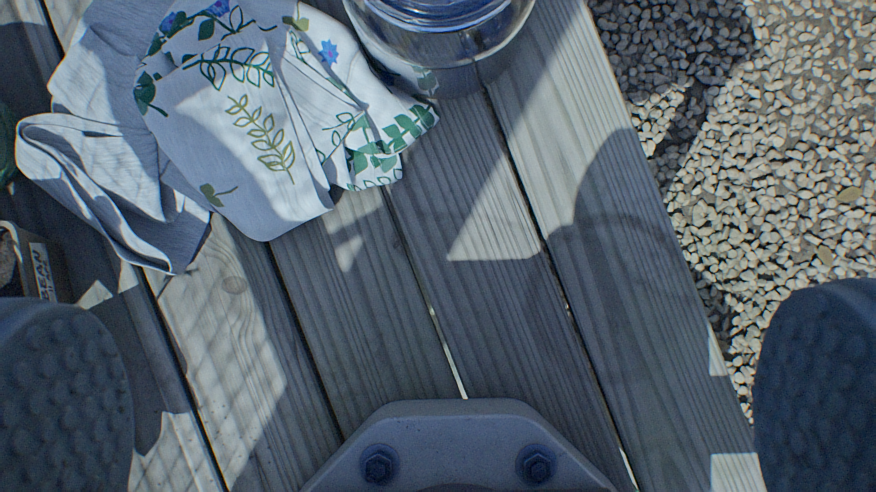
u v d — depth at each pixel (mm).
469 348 452
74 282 456
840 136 1252
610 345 451
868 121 1244
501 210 452
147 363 455
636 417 451
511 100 452
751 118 1247
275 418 454
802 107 1247
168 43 389
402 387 453
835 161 1252
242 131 409
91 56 414
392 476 404
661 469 451
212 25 405
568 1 452
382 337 453
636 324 451
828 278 1252
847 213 1244
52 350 79
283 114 417
